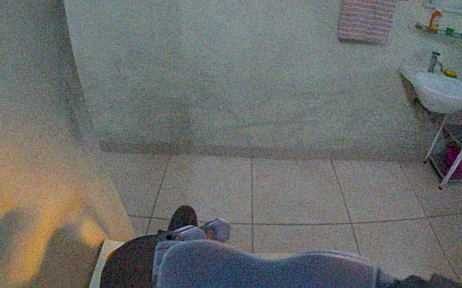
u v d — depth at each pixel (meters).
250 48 1.474
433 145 1.769
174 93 1.675
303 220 1.521
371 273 0.067
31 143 0.305
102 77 1.612
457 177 1.610
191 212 0.339
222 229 0.166
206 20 1.382
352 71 1.514
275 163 1.915
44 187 0.334
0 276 0.234
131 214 1.539
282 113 1.730
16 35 0.251
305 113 1.720
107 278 0.235
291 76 1.567
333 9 1.296
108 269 0.244
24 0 0.254
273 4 1.310
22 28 0.259
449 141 1.781
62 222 0.377
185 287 0.086
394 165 1.884
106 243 0.501
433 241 1.317
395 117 1.689
